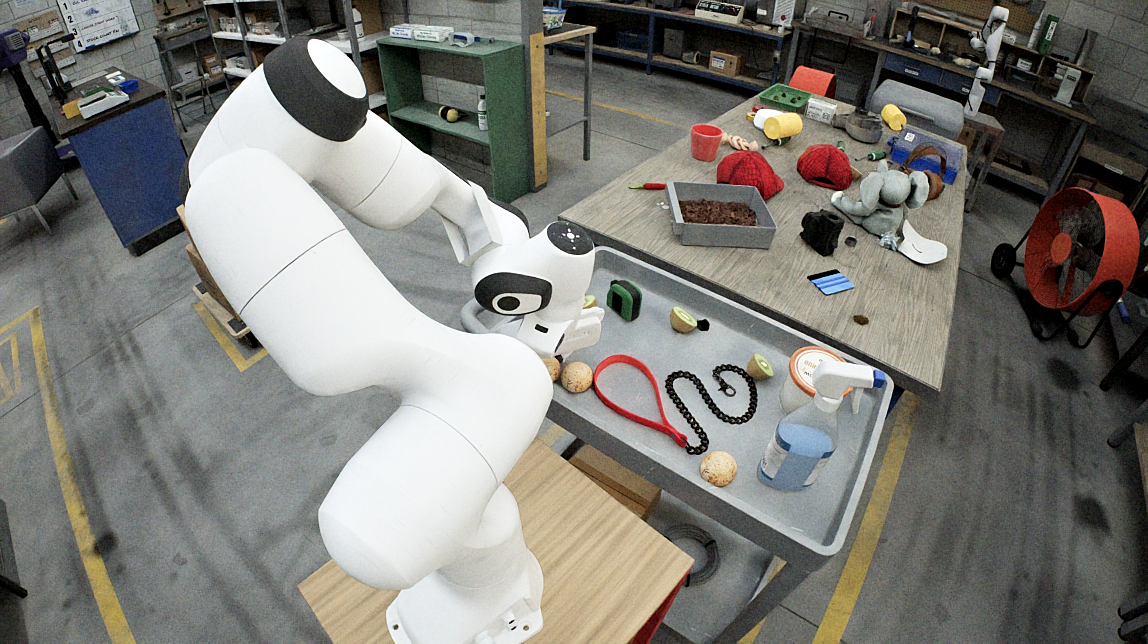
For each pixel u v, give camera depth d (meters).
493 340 0.449
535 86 2.645
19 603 1.124
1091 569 1.239
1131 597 1.137
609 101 4.383
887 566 1.365
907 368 0.931
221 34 3.957
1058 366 1.972
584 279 0.732
